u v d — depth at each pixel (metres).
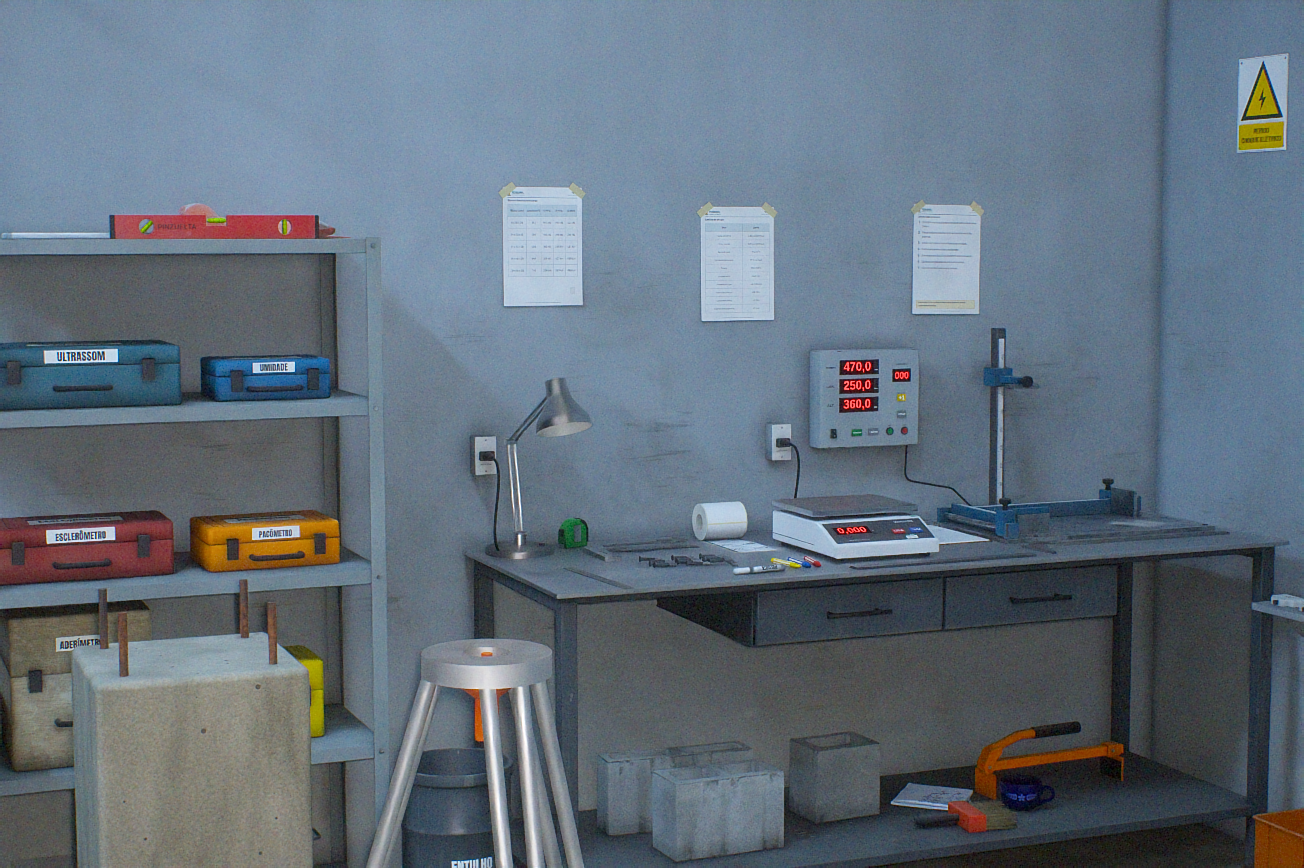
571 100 5.146
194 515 4.879
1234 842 5.618
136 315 4.785
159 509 4.846
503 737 5.231
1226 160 5.581
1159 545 5.178
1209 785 5.529
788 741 5.548
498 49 5.061
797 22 5.365
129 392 4.401
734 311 5.366
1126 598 5.851
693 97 5.271
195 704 2.859
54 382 4.342
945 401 5.639
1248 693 5.585
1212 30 5.614
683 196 5.286
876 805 5.250
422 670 2.636
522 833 5.100
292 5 4.858
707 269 5.327
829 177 5.441
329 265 4.930
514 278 5.127
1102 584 5.081
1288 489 5.399
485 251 5.095
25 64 4.640
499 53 5.063
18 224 4.666
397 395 5.043
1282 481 5.420
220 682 2.870
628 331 5.261
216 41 4.798
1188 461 5.789
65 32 4.667
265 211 4.878
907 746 5.693
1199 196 5.695
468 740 5.195
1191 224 5.733
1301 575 5.365
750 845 4.935
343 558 4.746
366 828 5.113
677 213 5.284
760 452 5.437
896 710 5.669
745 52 5.316
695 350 5.338
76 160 4.702
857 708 5.621
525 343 5.157
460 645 2.695
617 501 5.292
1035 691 5.839
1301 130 5.296
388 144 4.977
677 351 5.319
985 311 5.662
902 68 5.495
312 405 4.496
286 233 4.500
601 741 5.336
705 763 5.136
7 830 4.779
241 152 4.843
